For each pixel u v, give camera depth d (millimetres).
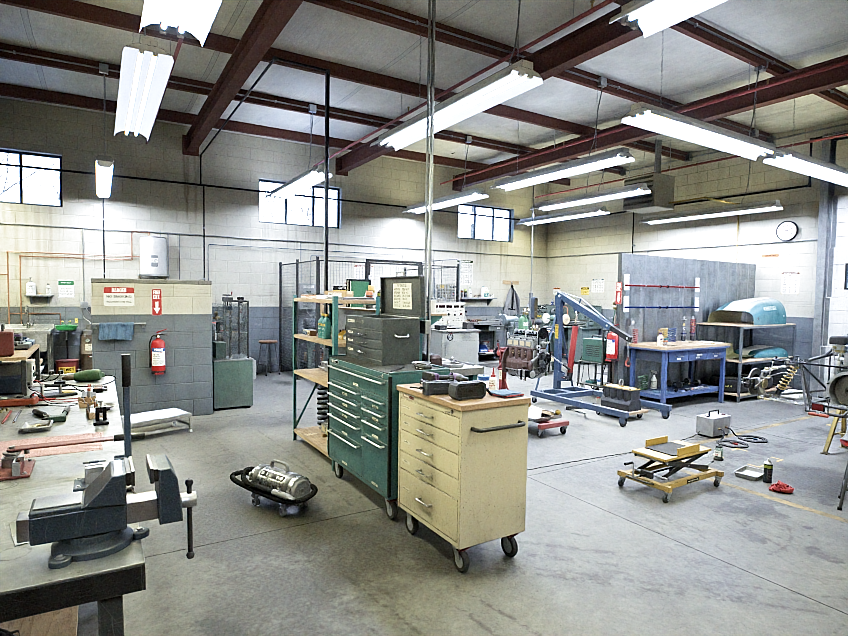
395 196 11172
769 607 2584
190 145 8683
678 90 7058
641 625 2440
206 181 9251
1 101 7717
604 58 6141
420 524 3501
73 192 8252
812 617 2499
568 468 4682
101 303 5847
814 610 2557
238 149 9496
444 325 9023
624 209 9668
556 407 7239
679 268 7994
